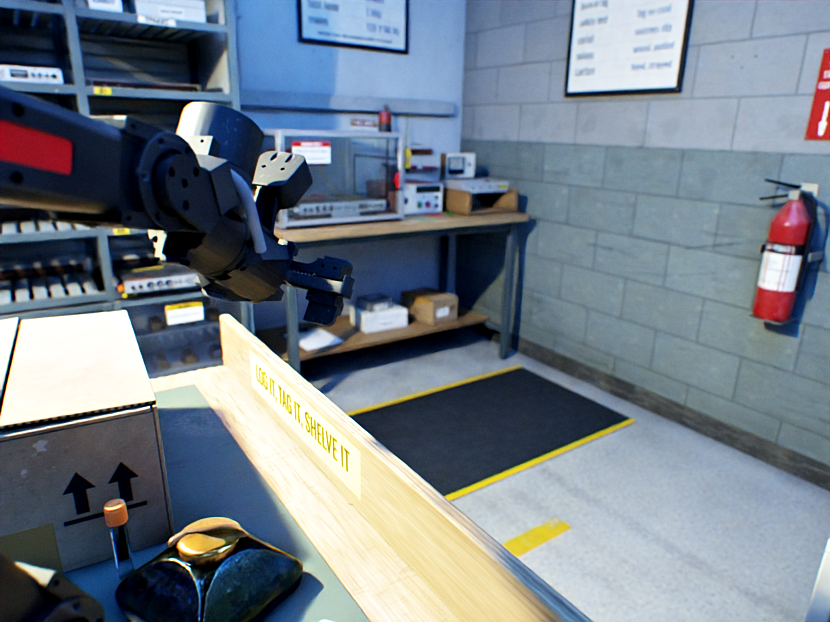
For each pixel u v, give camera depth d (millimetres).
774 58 2079
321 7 2888
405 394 2881
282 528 580
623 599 1619
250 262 445
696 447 2441
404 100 3258
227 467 683
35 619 288
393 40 3162
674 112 2428
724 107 2253
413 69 3294
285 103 2875
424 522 500
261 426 787
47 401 504
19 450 466
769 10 2068
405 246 3589
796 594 1649
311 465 698
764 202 2186
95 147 295
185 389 884
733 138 2244
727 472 2259
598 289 2910
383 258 3518
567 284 3075
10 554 484
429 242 3688
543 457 2332
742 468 2289
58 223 2121
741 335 2339
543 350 3296
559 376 3143
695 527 1931
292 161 495
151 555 537
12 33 2237
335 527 589
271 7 2762
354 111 3154
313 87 2986
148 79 2522
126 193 323
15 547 485
